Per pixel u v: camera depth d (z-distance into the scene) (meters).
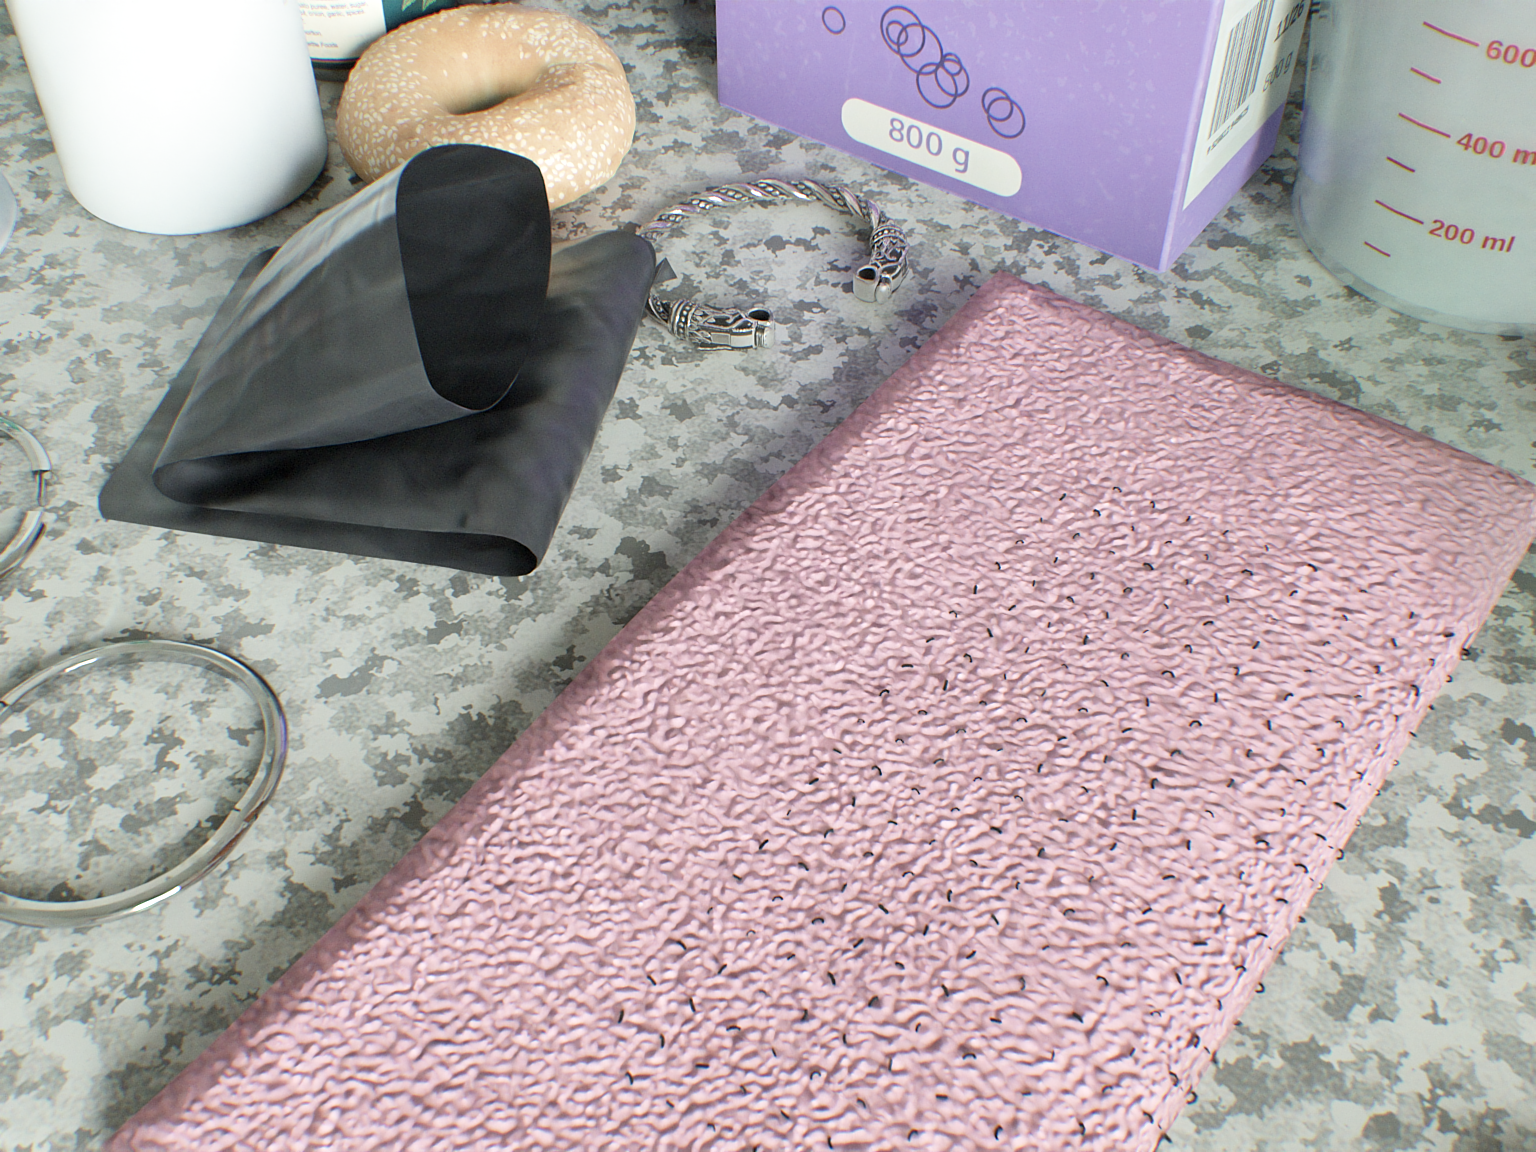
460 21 0.548
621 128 0.529
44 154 0.547
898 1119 0.327
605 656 0.399
